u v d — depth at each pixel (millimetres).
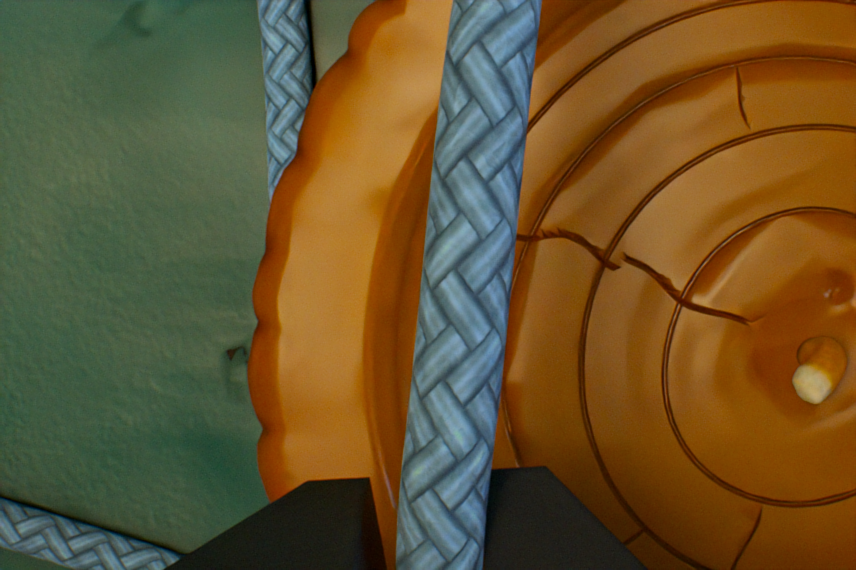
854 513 172
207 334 233
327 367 170
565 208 173
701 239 173
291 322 170
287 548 122
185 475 233
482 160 121
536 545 127
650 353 173
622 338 173
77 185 234
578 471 173
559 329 173
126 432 234
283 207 171
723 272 173
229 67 234
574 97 173
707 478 172
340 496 129
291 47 228
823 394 162
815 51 172
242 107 233
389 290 172
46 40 235
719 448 172
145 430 233
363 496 129
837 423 172
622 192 173
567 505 129
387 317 172
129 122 234
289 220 170
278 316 170
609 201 173
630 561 125
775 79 173
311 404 170
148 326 234
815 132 172
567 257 173
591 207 173
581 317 173
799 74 172
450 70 123
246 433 233
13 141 235
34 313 234
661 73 173
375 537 133
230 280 233
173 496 233
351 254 170
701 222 173
